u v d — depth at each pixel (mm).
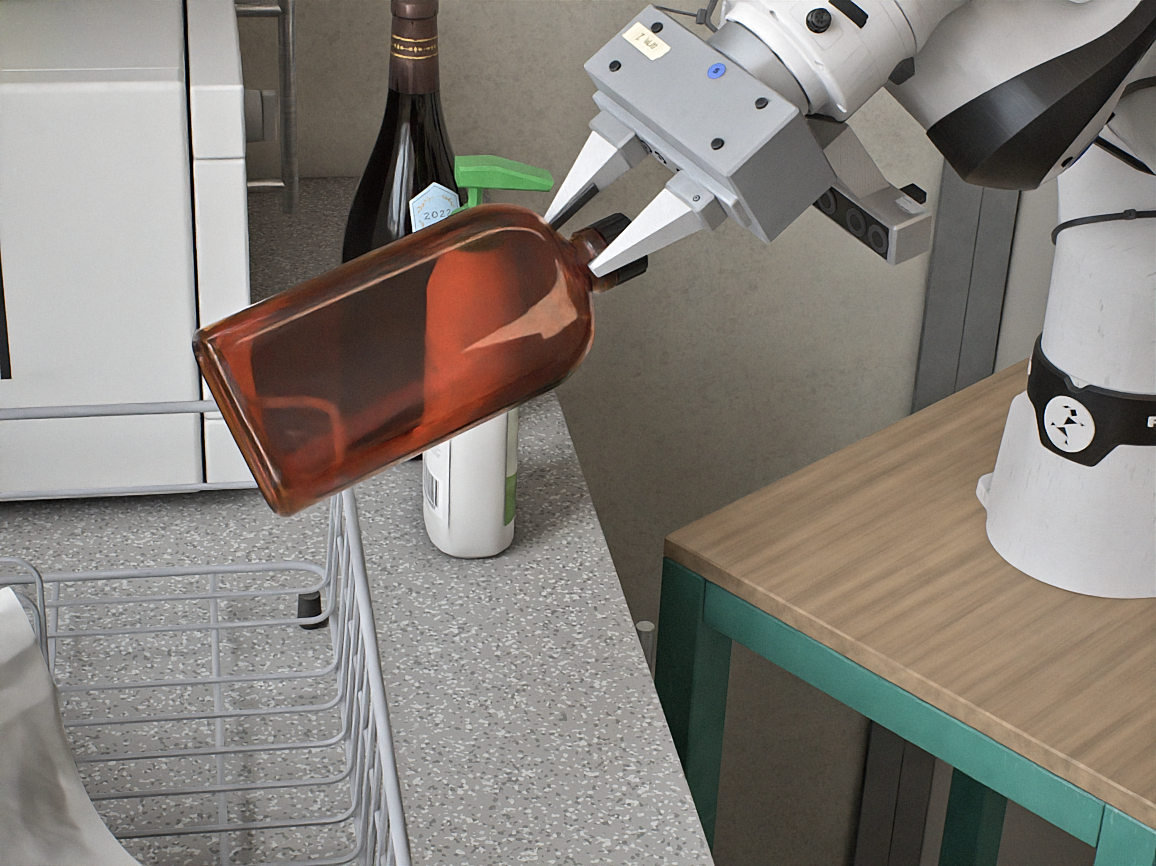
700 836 1083
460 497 1272
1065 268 1375
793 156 1015
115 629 1175
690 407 1957
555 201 1069
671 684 1513
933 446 1593
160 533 1306
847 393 1977
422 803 1096
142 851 1055
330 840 1068
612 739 1148
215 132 1214
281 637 1217
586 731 1153
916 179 1886
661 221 1029
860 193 1126
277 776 1109
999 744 1313
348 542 1113
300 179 1787
